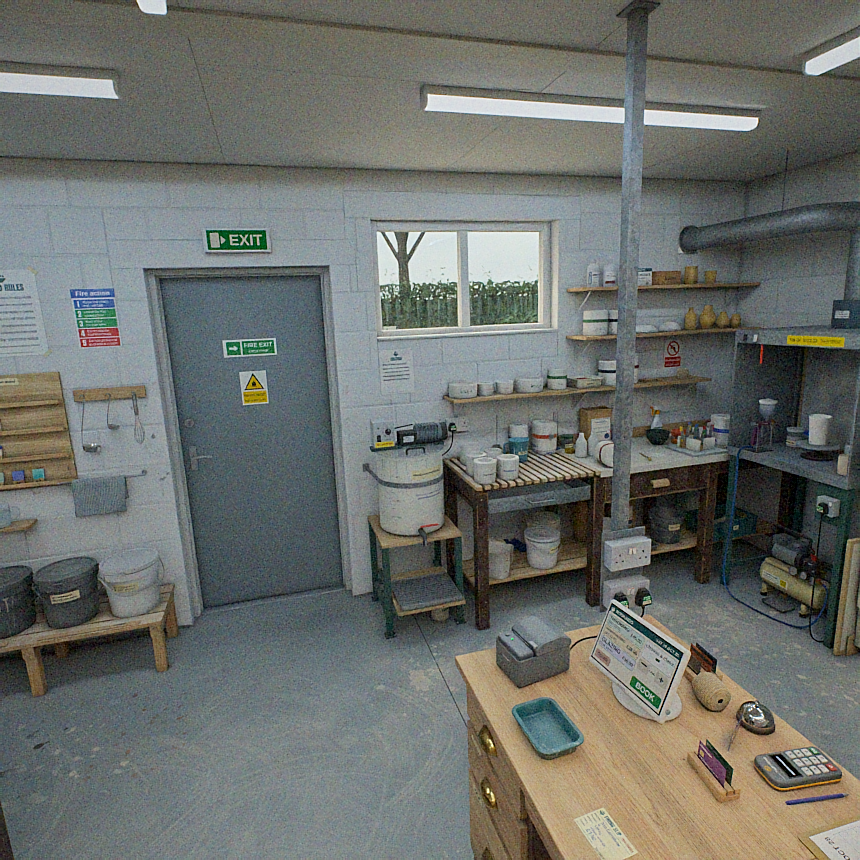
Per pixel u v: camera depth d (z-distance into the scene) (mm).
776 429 3369
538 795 1176
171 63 1686
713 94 2113
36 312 2712
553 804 1153
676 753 1271
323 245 3036
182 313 3068
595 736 1330
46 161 2612
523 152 2816
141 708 2562
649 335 3460
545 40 1630
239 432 3274
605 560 1742
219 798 2068
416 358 3308
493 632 3055
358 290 3135
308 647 2982
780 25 1593
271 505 3410
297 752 2271
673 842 1063
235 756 2262
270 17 1441
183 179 2786
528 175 3293
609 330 3522
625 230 1577
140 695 2651
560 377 3422
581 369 3640
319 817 1974
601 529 3184
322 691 2631
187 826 1959
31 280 2682
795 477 3542
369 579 3492
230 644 3036
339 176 2993
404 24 1508
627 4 1449
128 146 2476
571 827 1101
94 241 2727
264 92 1933
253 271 3061
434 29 1541
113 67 1698
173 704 2581
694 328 3647
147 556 2882
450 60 1738
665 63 1790
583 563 3295
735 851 1041
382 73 1814
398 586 3089
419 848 1847
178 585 3158
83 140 2371
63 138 2335
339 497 3476
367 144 2581
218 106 2045
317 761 2221
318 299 3261
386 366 3260
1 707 2604
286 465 3390
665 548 3453
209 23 1441
